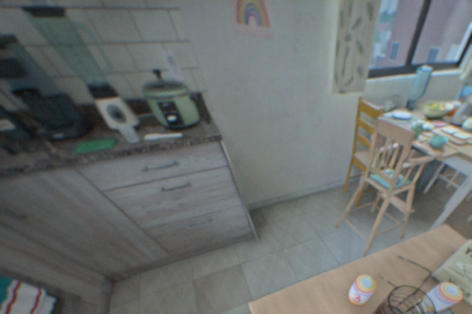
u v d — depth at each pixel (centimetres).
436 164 269.7
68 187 90.3
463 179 245.8
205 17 98.7
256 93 131.4
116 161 90.4
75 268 116.7
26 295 81.1
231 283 150.3
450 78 185.9
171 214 121.8
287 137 163.1
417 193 226.3
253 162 167.2
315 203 213.5
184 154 99.9
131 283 149.9
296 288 44.2
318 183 217.1
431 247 52.2
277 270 158.1
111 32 90.7
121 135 95.1
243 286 148.7
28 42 84.1
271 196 203.3
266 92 133.3
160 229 126.4
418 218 198.9
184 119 97.4
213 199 126.1
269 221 194.9
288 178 195.0
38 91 81.1
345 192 224.6
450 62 179.6
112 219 109.2
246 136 149.2
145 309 136.9
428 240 53.8
